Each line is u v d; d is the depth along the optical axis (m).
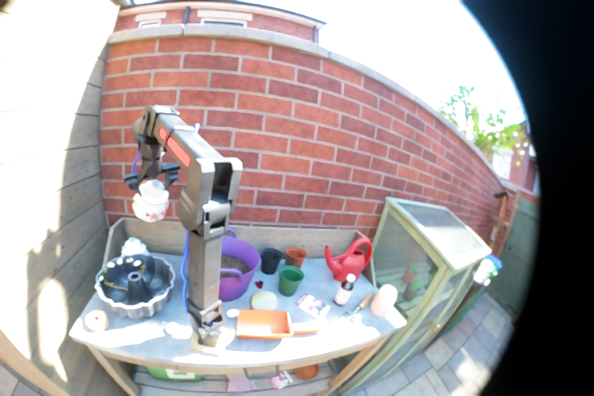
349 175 0.793
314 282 0.729
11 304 0.222
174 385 0.704
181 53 0.573
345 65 0.605
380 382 0.791
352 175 0.794
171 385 0.700
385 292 0.519
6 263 0.233
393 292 0.503
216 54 0.587
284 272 0.693
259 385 0.753
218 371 0.447
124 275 0.615
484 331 0.646
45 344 0.300
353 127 0.715
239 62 0.605
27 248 0.314
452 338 0.858
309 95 0.663
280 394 0.696
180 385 0.711
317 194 0.814
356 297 0.633
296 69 0.622
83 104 0.494
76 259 0.546
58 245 0.451
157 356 0.382
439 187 0.865
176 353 0.403
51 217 0.421
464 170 0.838
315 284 0.717
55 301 0.401
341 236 0.866
